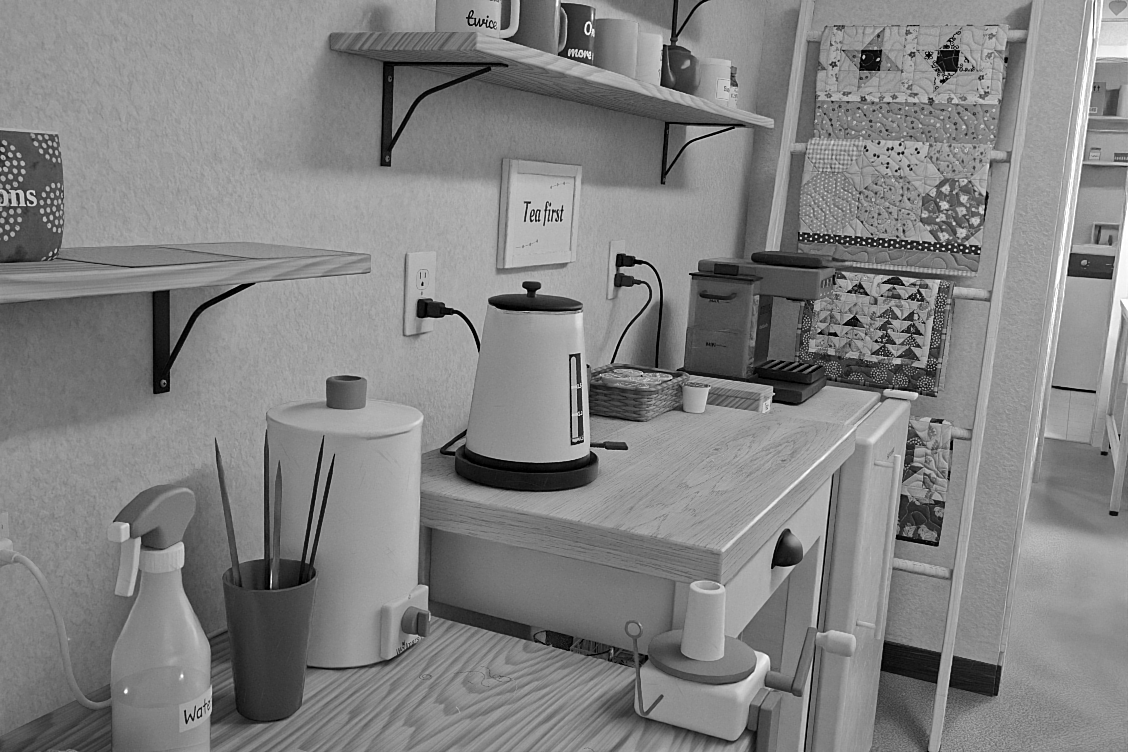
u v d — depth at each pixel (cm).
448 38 120.0
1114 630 329.4
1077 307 754.7
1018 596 353.4
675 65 195.3
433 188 151.0
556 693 106.4
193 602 118.2
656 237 232.2
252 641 95.3
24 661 99.2
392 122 140.3
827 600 194.7
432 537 135.2
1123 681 293.8
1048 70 256.7
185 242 110.6
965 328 272.1
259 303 121.7
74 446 101.2
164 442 111.4
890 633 290.1
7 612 96.9
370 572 107.9
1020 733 261.3
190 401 114.0
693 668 100.0
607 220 207.3
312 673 107.6
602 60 166.6
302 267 101.4
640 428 165.7
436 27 131.8
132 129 102.7
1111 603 352.1
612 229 210.0
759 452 154.9
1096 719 270.9
